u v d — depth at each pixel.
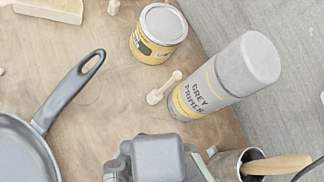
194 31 0.461
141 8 0.431
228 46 0.241
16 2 0.308
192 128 0.389
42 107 0.272
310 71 0.267
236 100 0.263
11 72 0.303
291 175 0.345
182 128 0.383
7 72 0.300
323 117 0.265
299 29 0.262
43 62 0.329
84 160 0.309
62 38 0.354
